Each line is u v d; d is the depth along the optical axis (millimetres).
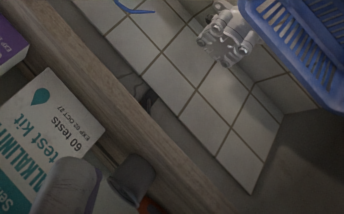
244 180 541
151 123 313
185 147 532
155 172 338
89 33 551
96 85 308
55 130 338
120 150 370
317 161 650
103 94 309
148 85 548
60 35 313
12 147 312
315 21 494
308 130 680
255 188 555
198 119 558
